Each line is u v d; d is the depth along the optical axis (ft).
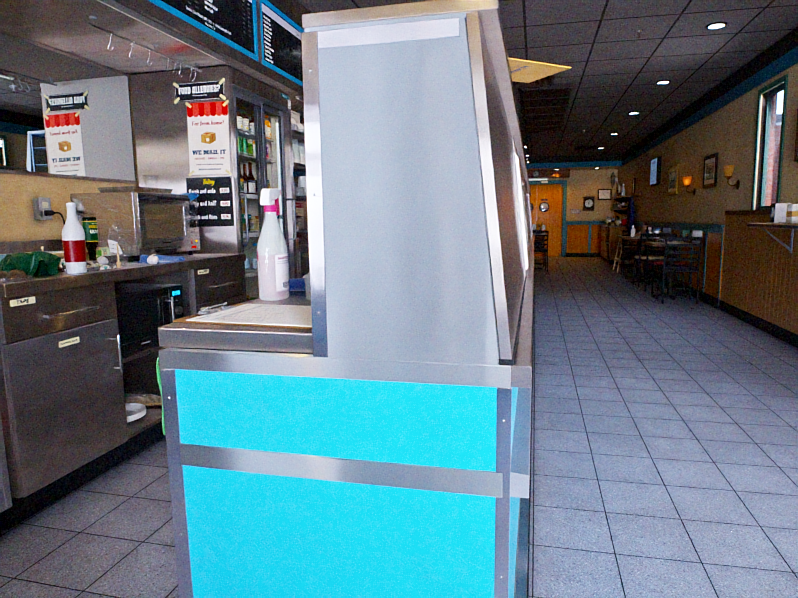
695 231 23.087
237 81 11.011
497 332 2.925
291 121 13.637
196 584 3.541
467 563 3.087
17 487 6.370
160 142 11.200
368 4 13.270
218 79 10.725
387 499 3.145
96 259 8.599
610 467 7.957
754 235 17.975
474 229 2.831
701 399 10.832
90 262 7.940
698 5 13.470
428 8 2.731
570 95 23.104
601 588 5.349
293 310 3.898
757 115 17.734
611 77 20.505
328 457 3.185
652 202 33.894
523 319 4.189
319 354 3.112
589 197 48.868
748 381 11.948
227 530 3.426
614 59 18.145
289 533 3.326
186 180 11.168
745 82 18.719
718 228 21.364
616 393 11.296
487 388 2.921
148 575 5.636
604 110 26.897
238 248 11.186
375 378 3.044
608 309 21.554
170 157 11.195
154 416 8.934
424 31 2.738
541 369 13.176
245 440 3.305
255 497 3.345
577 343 15.830
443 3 2.712
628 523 6.486
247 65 10.747
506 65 3.659
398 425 3.066
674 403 10.630
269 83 12.178
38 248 9.125
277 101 12.737
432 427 3.022
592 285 29.170
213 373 3.290
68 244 7.065
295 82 12.957
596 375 12.605
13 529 6.496
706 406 10.428
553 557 5.861
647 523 6.477
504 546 3.013
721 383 11.842
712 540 6.102
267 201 4.370
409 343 2.995
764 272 17.137
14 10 7.683
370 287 3.002
